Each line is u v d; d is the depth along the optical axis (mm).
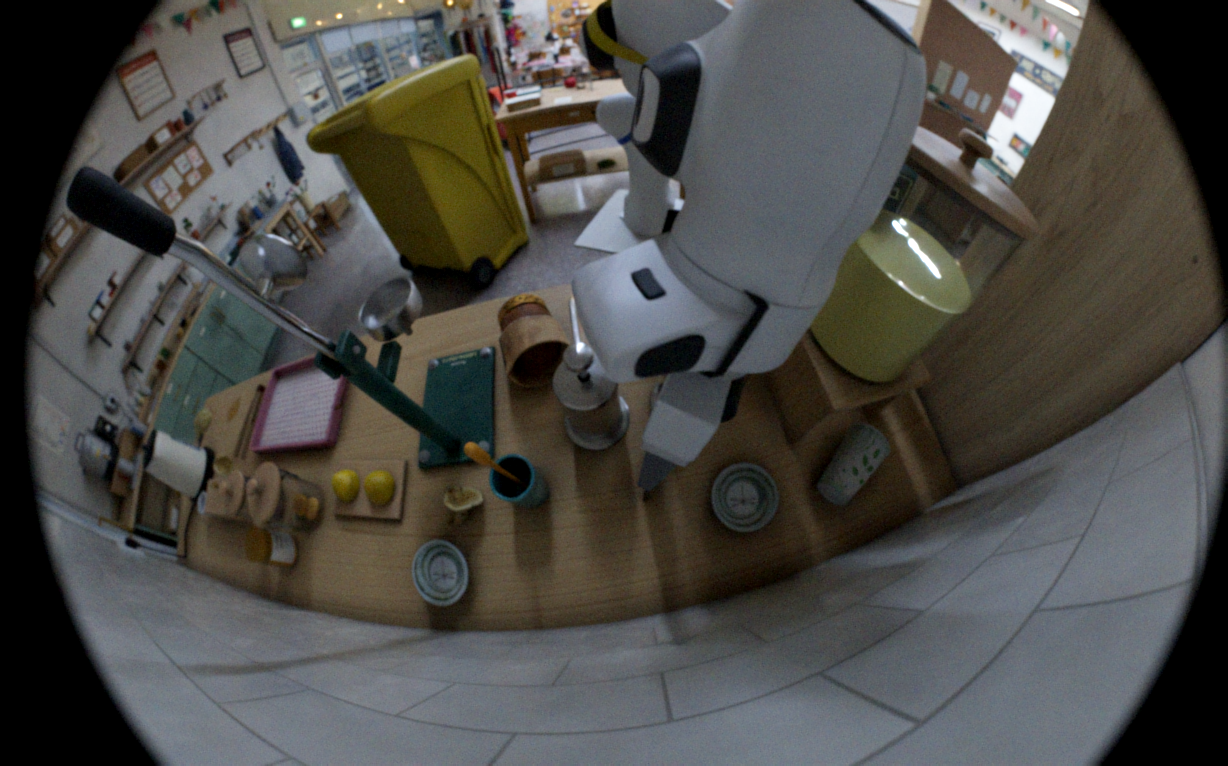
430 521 425
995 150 2175
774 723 78
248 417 506
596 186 2490
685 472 458
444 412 501
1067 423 190
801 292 123
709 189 115
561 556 405
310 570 364
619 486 451
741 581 379
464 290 1939
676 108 117
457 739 83
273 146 1679
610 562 401
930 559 180
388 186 1324
